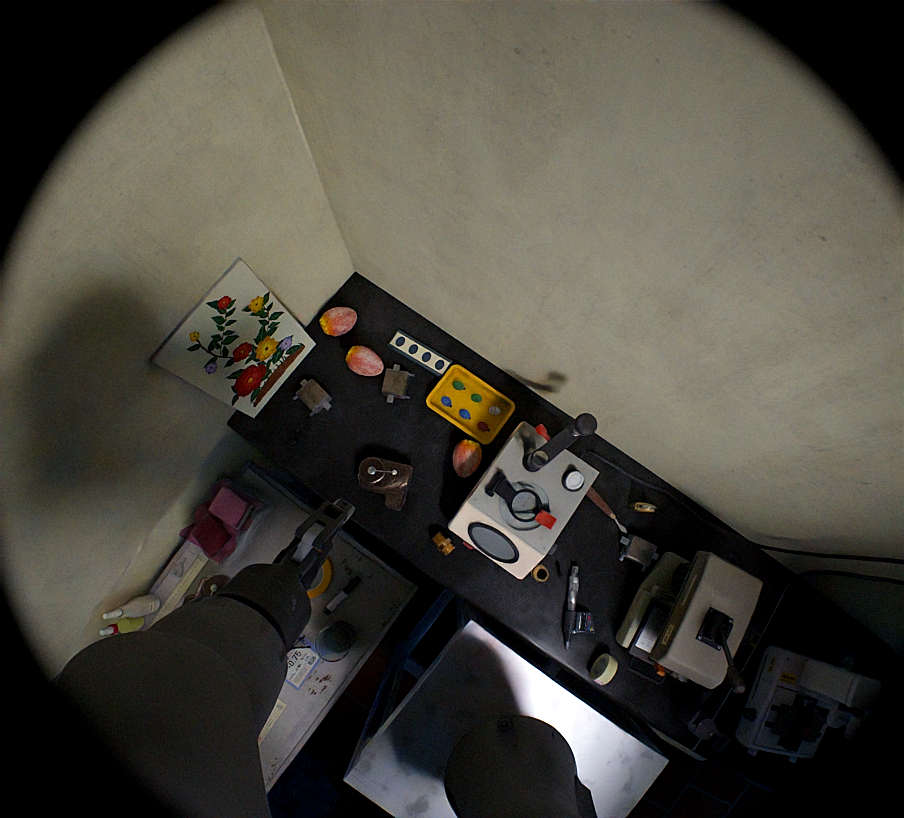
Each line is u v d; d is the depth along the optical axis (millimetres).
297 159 589
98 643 183
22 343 388
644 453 817
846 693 616
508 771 611
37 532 544
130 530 764
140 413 623
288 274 744
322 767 1419
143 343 552
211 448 863
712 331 428
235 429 854
